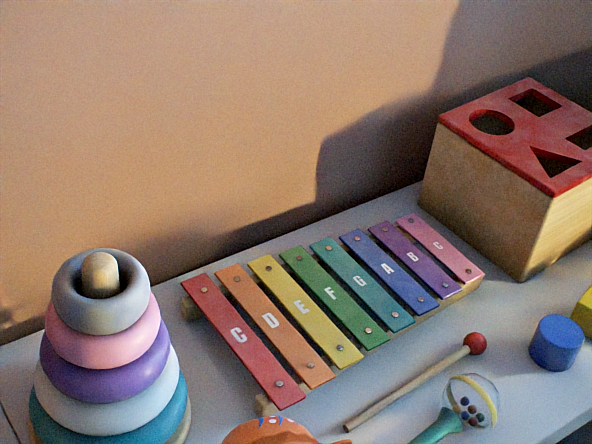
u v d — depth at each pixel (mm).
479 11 852
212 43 673
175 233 784
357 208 899
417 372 731
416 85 864
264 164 799
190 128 715
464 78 907
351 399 703
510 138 814
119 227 737
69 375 570
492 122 902
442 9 816
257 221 846
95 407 584
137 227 750
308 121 799
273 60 724
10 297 711
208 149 743
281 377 679
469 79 913
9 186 641
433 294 776
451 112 841
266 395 671
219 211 802
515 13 890
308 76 762
